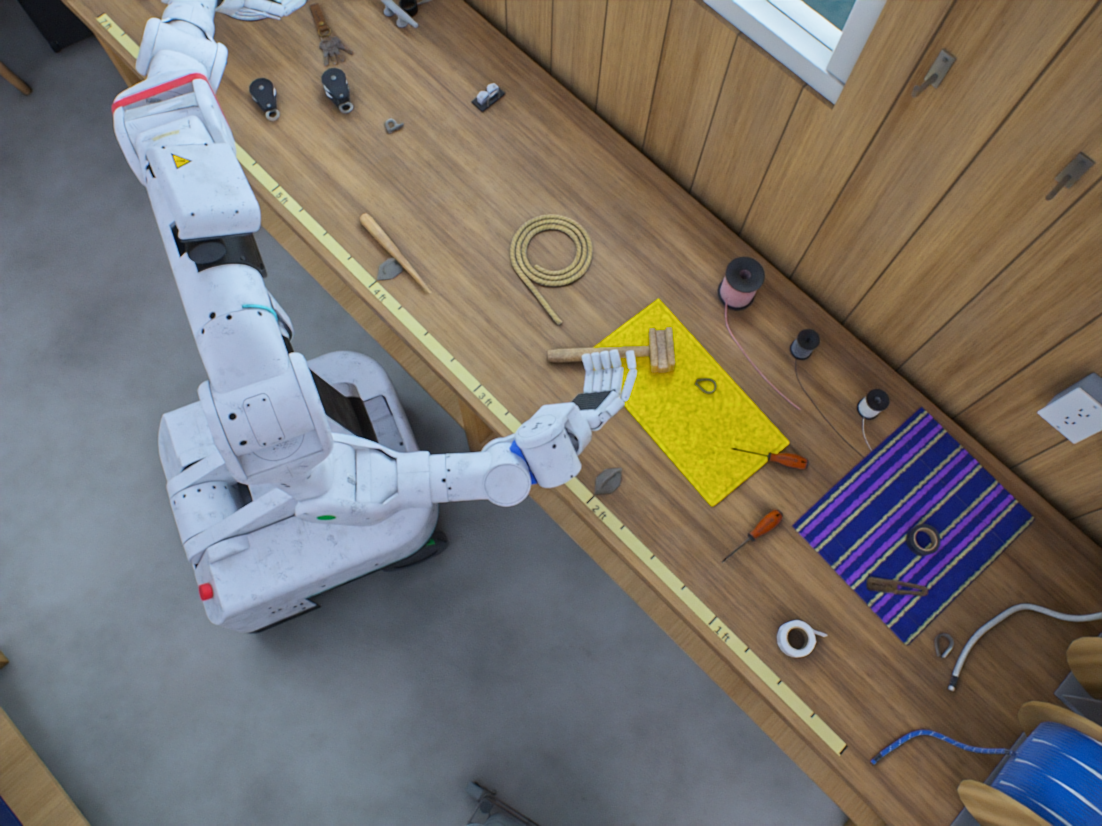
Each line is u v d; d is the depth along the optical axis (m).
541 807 2.257
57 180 2.801
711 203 1.912
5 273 2.696
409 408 2.586
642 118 1.884
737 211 1.859
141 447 2.533
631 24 1.689
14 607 2.386
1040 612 1.646
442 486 1.451
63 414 2.559
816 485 1.714
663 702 2.343
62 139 2.849
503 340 1.796
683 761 2.298
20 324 2.644
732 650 1.613
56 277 2.695
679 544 1.672
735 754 2.306
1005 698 1.596
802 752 2.104
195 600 2.402
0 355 2.612
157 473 2.510
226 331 1.136
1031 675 1.610
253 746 2.289
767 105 1.560
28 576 2.413
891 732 1.574
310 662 2.357
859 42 1.332
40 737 2.285
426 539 2.220
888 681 1.601
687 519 1.688
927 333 1.666
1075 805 1.296
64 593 2.400
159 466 2.517
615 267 1.853
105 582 2.412
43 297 2.674
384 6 2.054
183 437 2.154
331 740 2.297
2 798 2.036
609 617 2.410
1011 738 1.575
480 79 1.995
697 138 1.785
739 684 2.150
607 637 2.393
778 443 1.735
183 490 2.116
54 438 2.536
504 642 2.383
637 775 2.285
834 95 1.438
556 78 2.035
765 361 1.793
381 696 2.334
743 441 1.734
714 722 2.330
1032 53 1.119
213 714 2.311
